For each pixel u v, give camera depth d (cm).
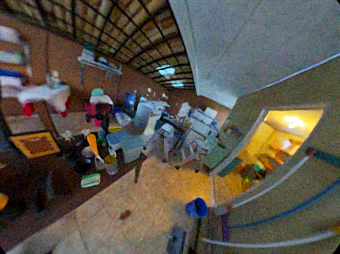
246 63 65.6
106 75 146.0
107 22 47.0
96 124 127.4
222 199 84.5
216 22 37.6
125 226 30.9
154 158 137.1
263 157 128.5
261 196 26.1
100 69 123.4
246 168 167.0
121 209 43.1
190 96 468.5
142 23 61.0
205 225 45.6
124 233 25.4
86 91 120.7
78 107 117.6
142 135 191.8
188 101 483.1
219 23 37.1
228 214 40.1
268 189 22.8
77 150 25.1
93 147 22.5
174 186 95.1
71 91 88.4
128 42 101.9
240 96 168.2
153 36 94.9
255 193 32.8
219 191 101.4
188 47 93.1
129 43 106.3
